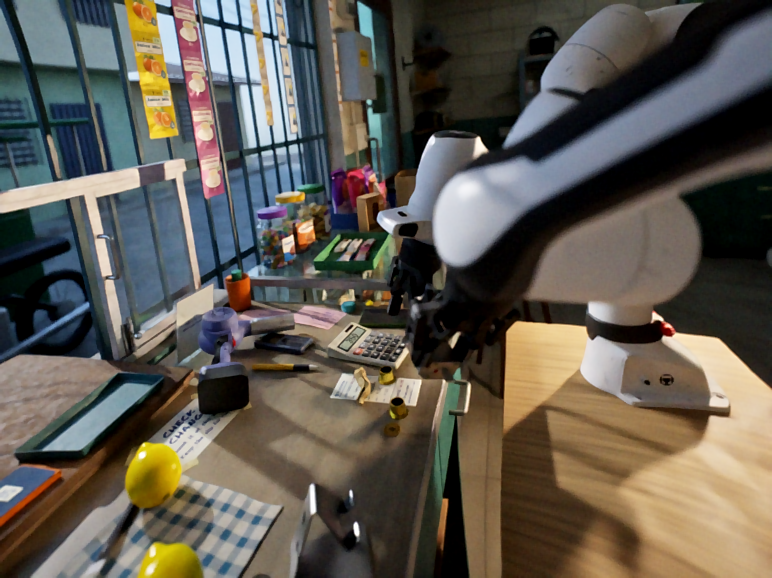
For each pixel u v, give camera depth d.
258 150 1.520
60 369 0.906
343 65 2.027
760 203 3.353
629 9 0.706
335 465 0.627
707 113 0.175
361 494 0.577
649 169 0.192
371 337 0.928
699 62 0.181
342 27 2.110
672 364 0.847
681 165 0.184
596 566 0.596
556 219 0.231
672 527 0.644
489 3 4.148
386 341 0.907
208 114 1.021
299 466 0.632
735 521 0.664
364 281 1.129
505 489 0.691
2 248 3.108
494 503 1.584
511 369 0.983
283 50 1.378
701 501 0.680
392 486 0.584
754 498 0.696
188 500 0.597
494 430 1.915
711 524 0.655
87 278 0.896
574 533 0.628
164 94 0.895
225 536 0.543
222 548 0.531
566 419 0.822
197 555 0.483
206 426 0.733
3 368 0.946
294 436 0.691
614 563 0.601
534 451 0.757
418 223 0.690
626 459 0.733
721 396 0.858
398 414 0.707
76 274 3.312
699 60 0.181
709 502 0.680
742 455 0.755
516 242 0.251
